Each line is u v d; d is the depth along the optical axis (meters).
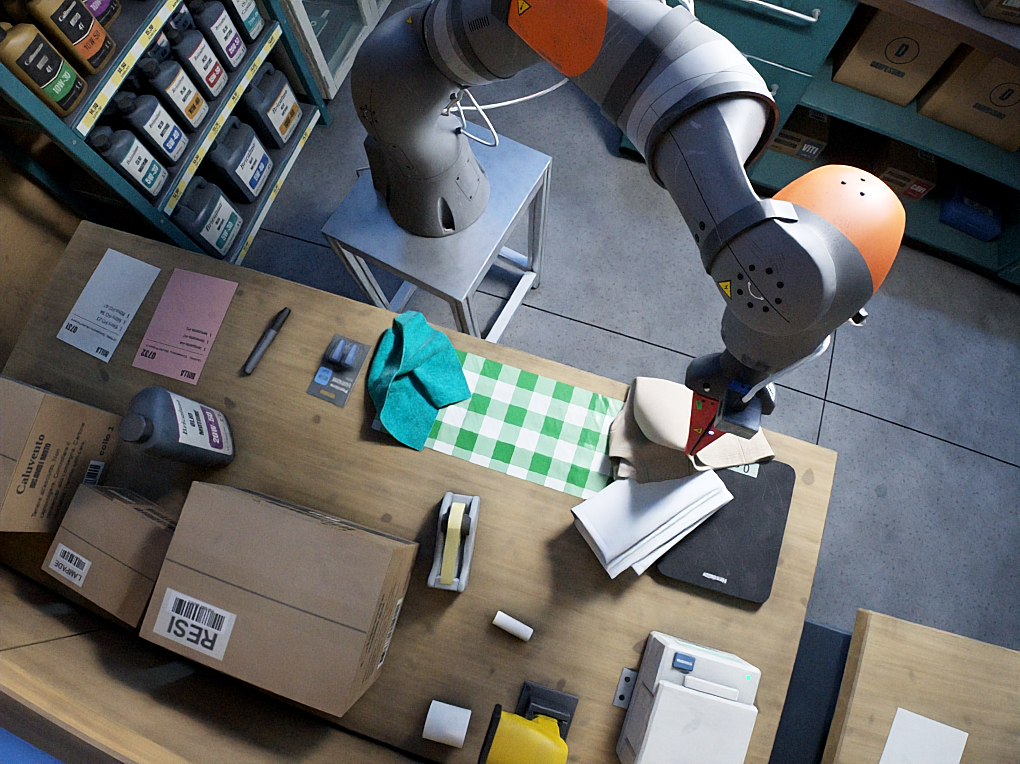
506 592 0.854
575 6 0.469
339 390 0.934
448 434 0.916
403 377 0.938
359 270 1.374
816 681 0.891
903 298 1.905
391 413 0.921
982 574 1.653
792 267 0.415
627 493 0.835
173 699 0.704
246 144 1.694
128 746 0.232
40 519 0.765
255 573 0.670
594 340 1.857
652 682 0.739
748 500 0.872
